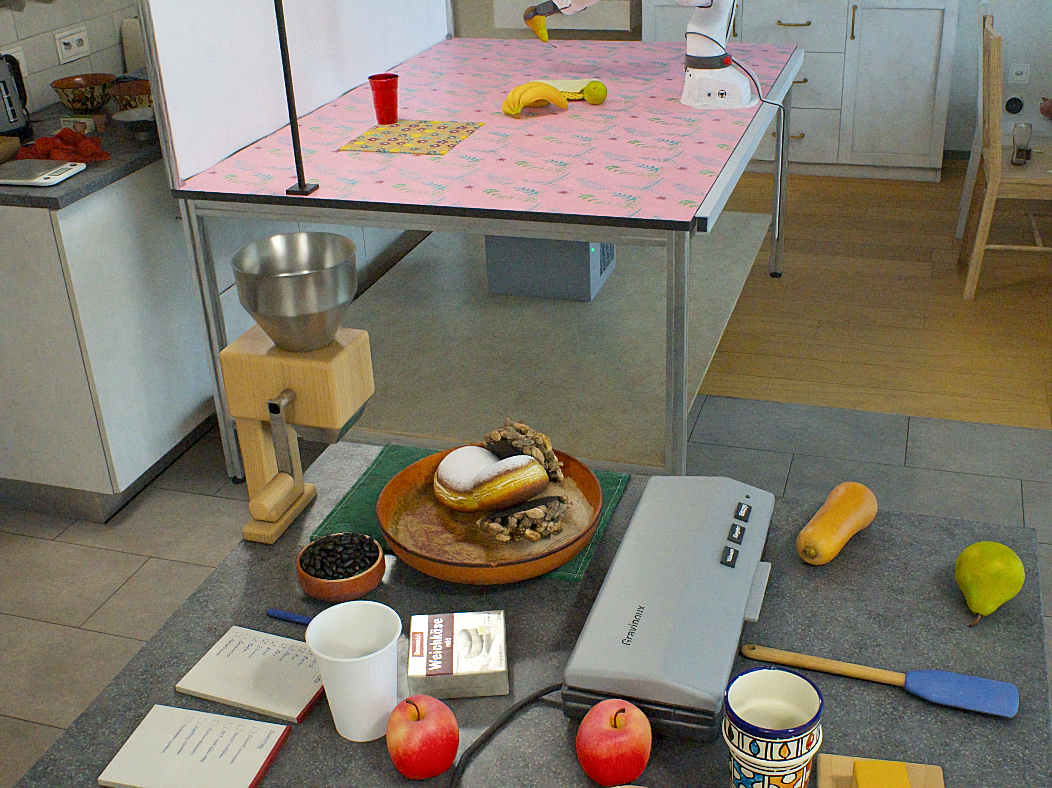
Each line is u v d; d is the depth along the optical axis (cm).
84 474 317.1
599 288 392.7
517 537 138.8
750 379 383.0
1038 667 121.4
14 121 326.1
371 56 399.5
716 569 126.6
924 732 114.0
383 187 294.1
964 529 143.7
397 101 345.1
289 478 137.0
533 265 384.8
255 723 118.2
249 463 144.9
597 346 354.4
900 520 146.1
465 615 128.0
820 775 108.2
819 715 100.2
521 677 123.6
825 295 440.5
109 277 303.2
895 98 540.1
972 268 425.3
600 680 113.3
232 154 351.3
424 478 151.3
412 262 422.7
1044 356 388.5
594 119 343.0
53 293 293.0
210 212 301.4
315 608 135.5
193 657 128.7
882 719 115.9
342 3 378.6
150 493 336.5
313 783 111.7
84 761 115.4
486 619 127.3
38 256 289.3
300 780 112.1
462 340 362.3
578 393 328.1
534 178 295.3
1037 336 402.1
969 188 475.8
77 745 117.4
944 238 487.5
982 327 410.2
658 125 334.3
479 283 402.5
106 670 269.0
